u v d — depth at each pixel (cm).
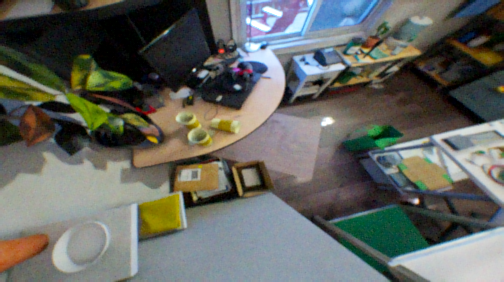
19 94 23.8
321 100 175.8
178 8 75.4
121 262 29.6
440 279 51.8
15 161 35.4
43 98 26.7
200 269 26.6
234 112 83.5
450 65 171.0
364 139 123.4
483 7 120.7
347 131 155.6
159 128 66.2
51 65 44.4
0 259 24.6
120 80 42.8
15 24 34.1
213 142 75.0
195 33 74.9
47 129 28.1
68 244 30.9
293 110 170.0
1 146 32.7
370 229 97.0
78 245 30.7
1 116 26.3
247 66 95.7
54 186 40.8
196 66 86.7
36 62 29.0
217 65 94.9
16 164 35.4
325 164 139.8
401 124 157.8
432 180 107.6
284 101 169.4
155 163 70.7
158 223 53.7
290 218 41.6
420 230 113.9
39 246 29.8
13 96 22.7
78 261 29.5
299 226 35.2
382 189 124.1
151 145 64.8
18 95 23.5
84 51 58.3
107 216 33.5
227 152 147.8
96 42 67.1
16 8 35.3
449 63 179.2
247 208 64.5
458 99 157.3
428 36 150.9
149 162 71.0
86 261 29.5
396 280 52.2
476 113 149.2
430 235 112.3
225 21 92.7
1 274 28.4
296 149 147.3
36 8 35.0
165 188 93.5
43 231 32.5
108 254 30.3
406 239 94.1
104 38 74.0
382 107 168.7
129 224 32.7
